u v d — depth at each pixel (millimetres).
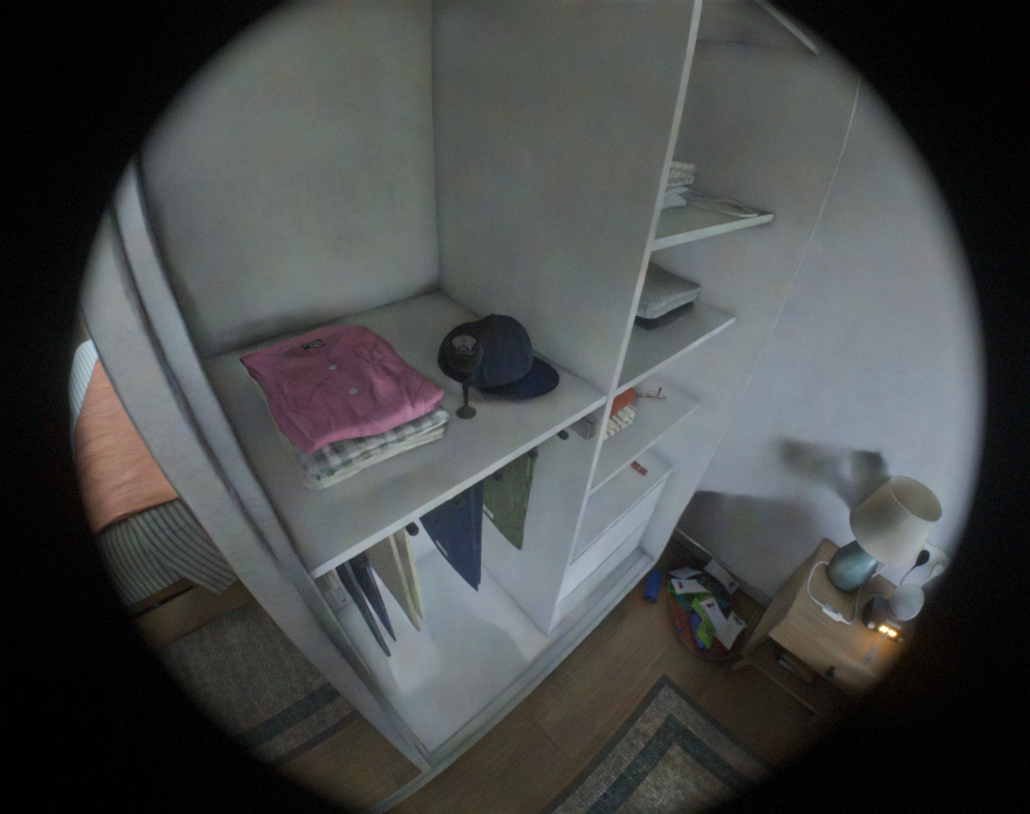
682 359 1242
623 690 1346
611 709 1293
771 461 1390
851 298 1027
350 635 1351
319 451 503
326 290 843
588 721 1259
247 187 644
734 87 844
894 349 984
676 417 1172
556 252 698
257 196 663
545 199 671
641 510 1422
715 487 1618
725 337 1111
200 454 199
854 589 1140
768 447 1381
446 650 1346
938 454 964
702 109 919
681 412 1193
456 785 1076
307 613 323
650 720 1261
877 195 885
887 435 1067
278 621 301
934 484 992
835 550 1261
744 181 918
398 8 644
